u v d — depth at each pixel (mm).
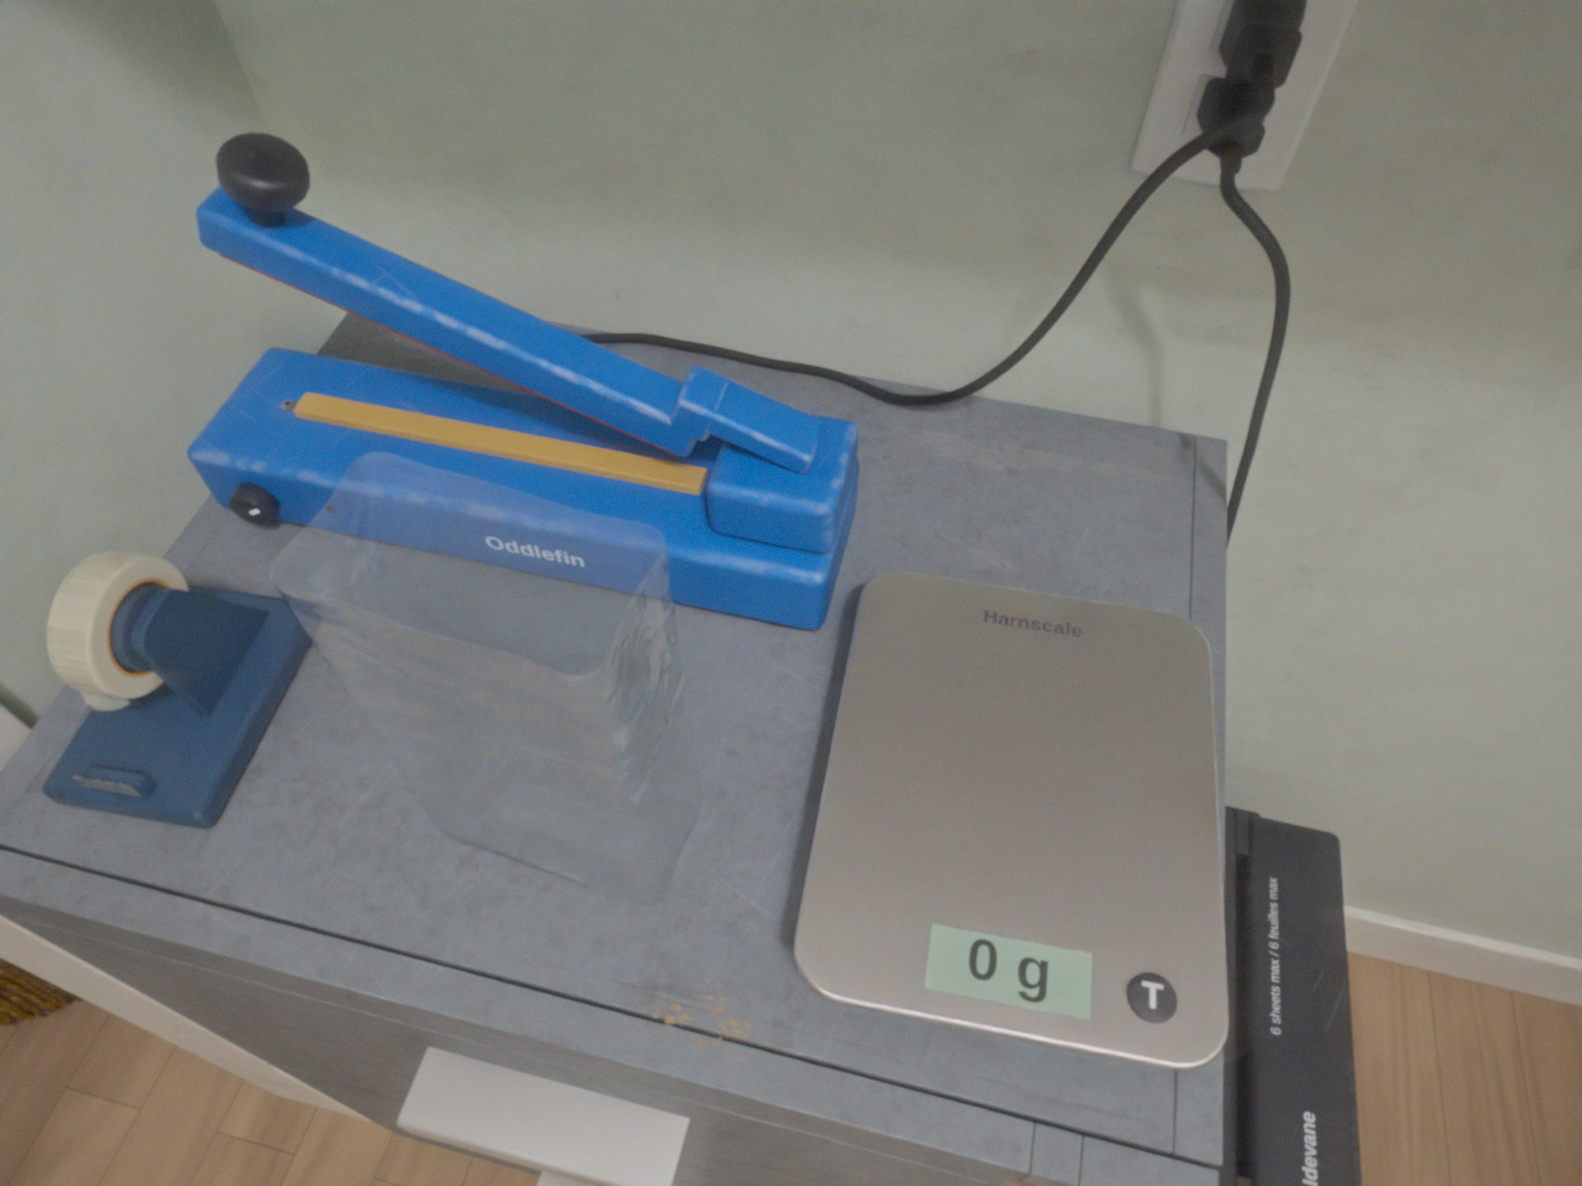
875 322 622
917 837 418
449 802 468
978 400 619
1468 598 685
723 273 620
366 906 440
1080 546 556
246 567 543
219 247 442
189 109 556
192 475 612
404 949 430
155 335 564
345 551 549
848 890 405
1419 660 745
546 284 660
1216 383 598
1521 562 650
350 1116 1023
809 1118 403
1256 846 812
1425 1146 1020
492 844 456
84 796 449
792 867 452
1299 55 447
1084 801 428
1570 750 785
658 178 579
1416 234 502
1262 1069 718
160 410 578
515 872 449
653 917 438
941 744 442
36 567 520
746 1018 415
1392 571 682
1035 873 410
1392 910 1054
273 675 485
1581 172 463
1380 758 851
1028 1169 386
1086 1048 373
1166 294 560
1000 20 470
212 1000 545
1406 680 766
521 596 534
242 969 444
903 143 528
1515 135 457
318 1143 1013
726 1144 513
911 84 503
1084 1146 391
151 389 569
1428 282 520
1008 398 644
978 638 473
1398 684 772
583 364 459
